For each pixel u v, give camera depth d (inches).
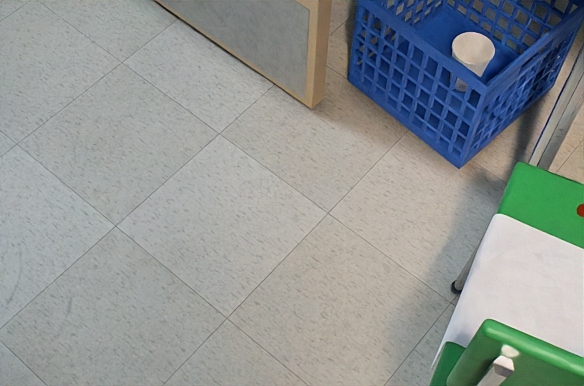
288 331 59.82
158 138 68.84
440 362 40.12
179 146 68.45
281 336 59.60
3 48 73.71
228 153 68.20
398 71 72.56
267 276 62.18
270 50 68.43
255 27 67.66
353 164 67.93
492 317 41.34
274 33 66.30
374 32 64.80
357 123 70.23
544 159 55.36
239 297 61.18
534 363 25.57
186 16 74.43
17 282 61.37
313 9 60.66
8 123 69.26
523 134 70.05
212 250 63.25
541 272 42.79
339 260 63.07
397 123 70.34
